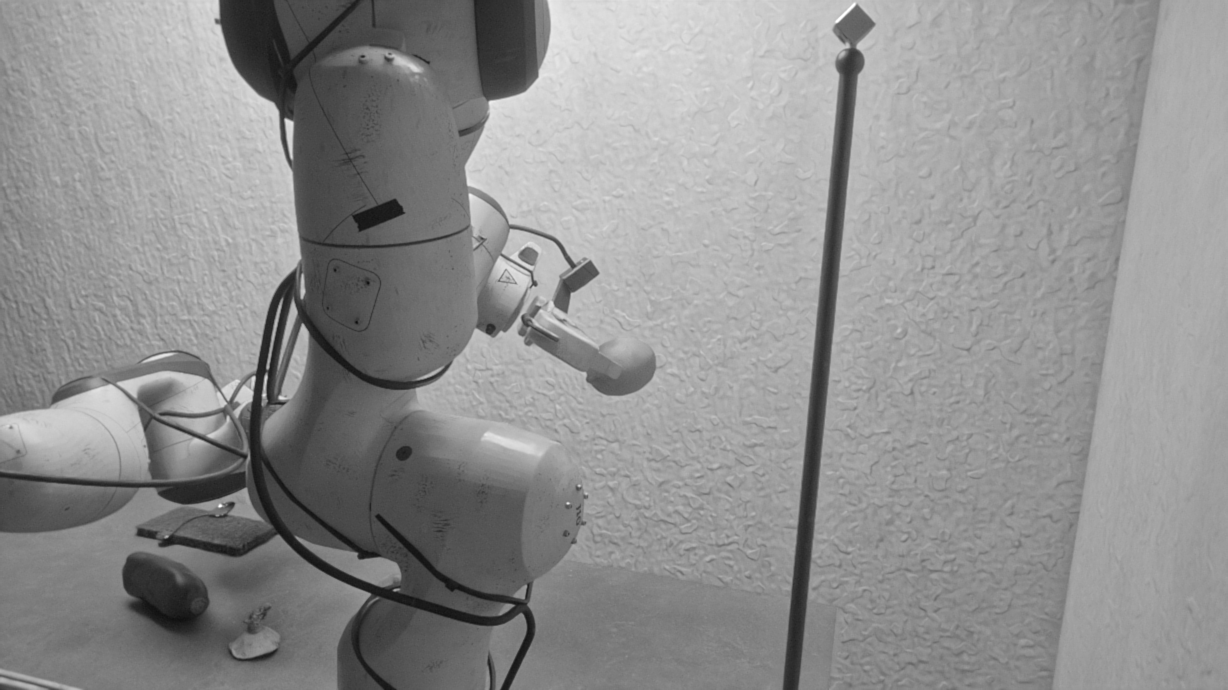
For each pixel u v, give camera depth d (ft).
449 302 1.878
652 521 4.716
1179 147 3.253
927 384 4.205
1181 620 2.770
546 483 1.948
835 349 4.295
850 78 2.764
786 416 4.418
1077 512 4.120
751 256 4.327
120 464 2.715
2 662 3.409
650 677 3.517
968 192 4.009
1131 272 3.693
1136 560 3.253
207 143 5.064
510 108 4.533
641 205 4.433
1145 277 3.497
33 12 5.236
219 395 3.882
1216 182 2.858
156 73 5.076
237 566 4.276
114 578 4.101
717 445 4.543
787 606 4.144
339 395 1.906
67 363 5.633
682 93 4.282
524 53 1.948
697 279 4.421
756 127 4.214
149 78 5.095
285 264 5.062
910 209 4.089
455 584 1.958
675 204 4.386
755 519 4.557
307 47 1.795
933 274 4.111
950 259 4.080
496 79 1.977
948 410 4.199
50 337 5.634
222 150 5.045
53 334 5.623
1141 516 3.248
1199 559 2.679
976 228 4.026
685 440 4.586
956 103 3.959
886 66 4.011
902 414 4.261
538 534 1.930
